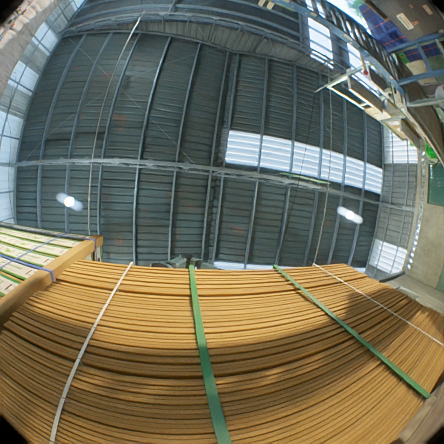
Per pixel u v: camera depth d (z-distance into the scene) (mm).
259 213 5469
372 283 557
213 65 4500
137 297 410
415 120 897
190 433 108
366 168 5322
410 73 808
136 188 4315
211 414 140
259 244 5647
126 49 3273
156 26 3072
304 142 5166
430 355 135
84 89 3066
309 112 5002
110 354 205
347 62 4111
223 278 574
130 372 188
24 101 2037
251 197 5415
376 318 338
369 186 5427
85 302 320
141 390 163
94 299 344
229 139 5125
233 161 5223
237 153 5197
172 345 269
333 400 146
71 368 147
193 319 352
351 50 4076
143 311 354
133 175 4329
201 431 114
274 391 189
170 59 3931
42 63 1921
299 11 510
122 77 3479
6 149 1997
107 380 159
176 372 210
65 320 235
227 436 107
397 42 914
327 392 166
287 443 92
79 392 114
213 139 5023
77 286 370
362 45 643
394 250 4673
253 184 5346
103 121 3662
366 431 66
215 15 3085
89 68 2984
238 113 4990
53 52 2078
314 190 5409
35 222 3231
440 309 1747
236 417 144
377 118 2103
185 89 4381
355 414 106
